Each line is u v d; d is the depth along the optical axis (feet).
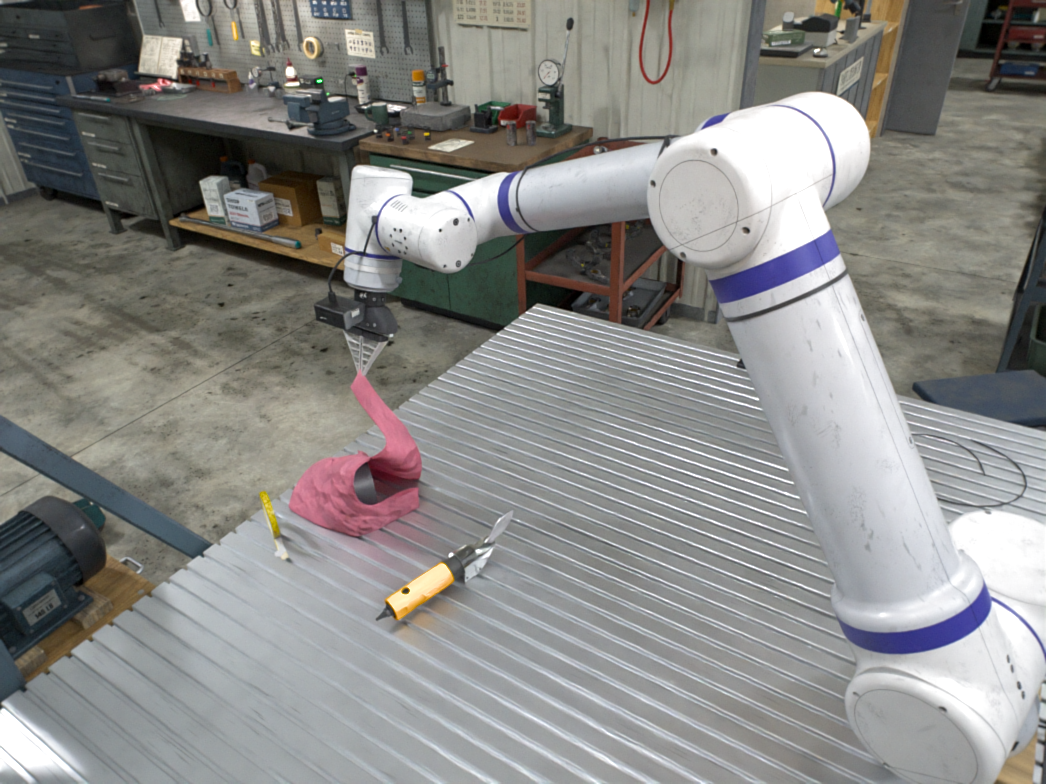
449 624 4.116
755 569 4.331
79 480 4.699
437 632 4.025
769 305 2.487
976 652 2.589
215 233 15.329
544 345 6.543
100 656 3.974
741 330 2.605
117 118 15.035
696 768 3.353
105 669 3.905
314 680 3.804
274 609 4.197
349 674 3.826
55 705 3.738
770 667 3.785
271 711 3.666
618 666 3.808
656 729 3.532
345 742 3.517
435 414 5.728
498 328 12.736
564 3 11.569
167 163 15.863
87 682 3.843
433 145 11.584
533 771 3.370
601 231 12.075
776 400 2.614
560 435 5.449
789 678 3.750
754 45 10.517
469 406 5.801
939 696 2.564
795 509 4.720
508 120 12.227
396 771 3.391
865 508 2.568
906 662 2.635
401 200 3.966
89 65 16.398
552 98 11.475
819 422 2.540
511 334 6.729
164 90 15.689
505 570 4.422
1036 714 3.294
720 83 10.892
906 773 2.791
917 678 2.618
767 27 21.822
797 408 2.564
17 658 6.593
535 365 6.271
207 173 16.708
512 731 3.544
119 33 16.740
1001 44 25.963
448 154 11.165
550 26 11.870
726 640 3.916
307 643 4.045
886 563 2.598
